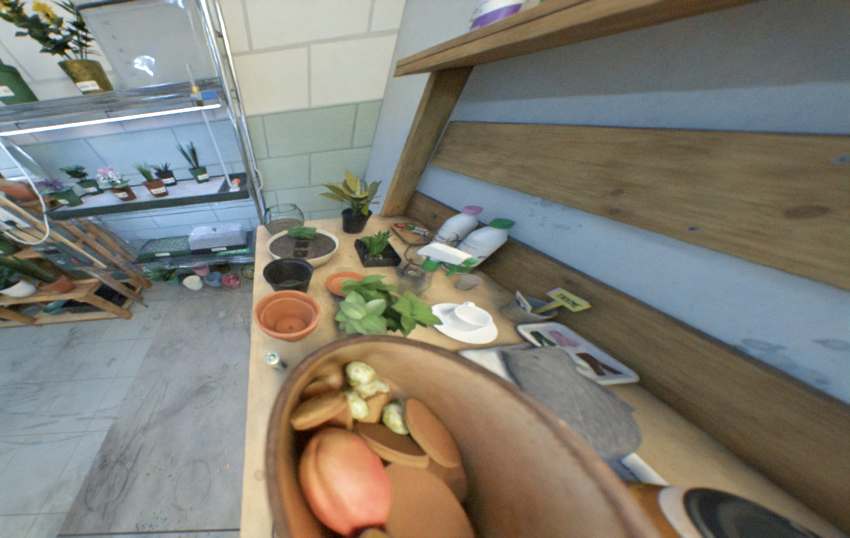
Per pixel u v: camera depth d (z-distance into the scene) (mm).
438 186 680
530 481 163
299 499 169
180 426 976
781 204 211
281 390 181
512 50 330
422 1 624
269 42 749
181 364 1228
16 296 1244
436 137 611
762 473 243
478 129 500
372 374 269
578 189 351
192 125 953
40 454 945
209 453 886
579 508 132
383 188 1028
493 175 483
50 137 964
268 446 151
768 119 220
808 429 216
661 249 296
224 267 1628
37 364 1331
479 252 476
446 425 263
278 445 153
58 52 622
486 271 539
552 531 141
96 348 1383
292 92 871
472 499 206
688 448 264
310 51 774
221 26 692
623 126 305
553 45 333
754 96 225
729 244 239
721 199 239
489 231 444
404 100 773
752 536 160
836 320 206
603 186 324
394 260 581
